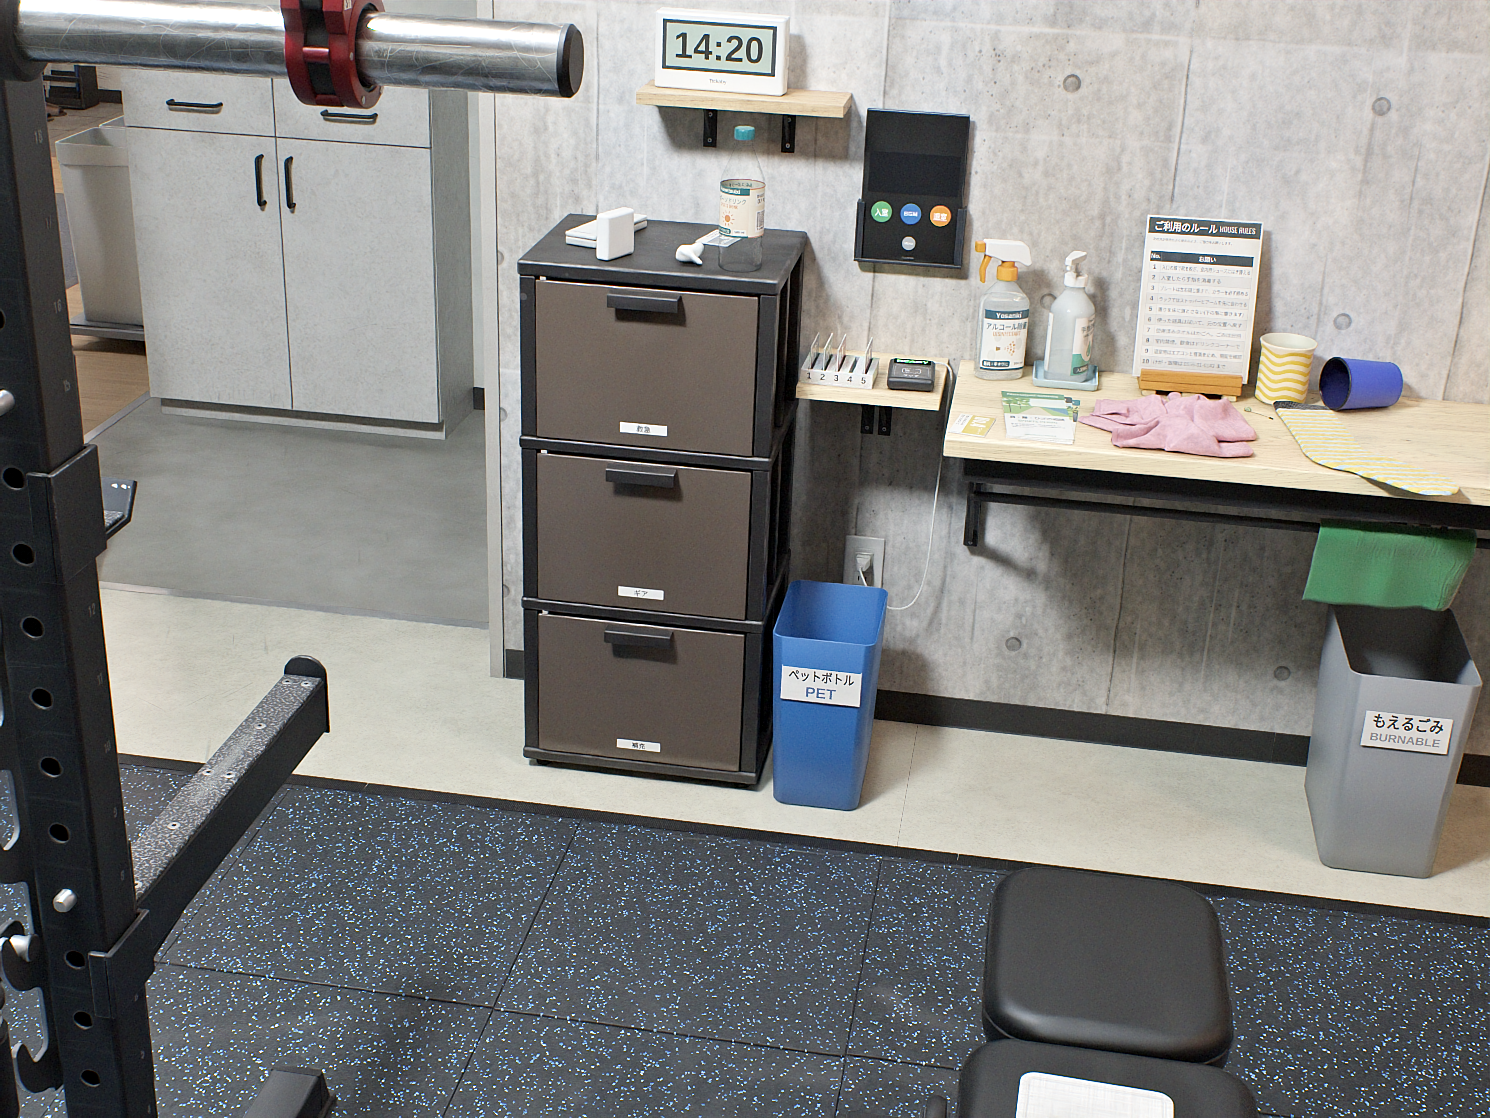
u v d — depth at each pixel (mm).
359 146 4421
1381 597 2867
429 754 3307
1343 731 2974
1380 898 3002
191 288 4635
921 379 3016
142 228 4593
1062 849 3100
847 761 3139
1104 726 3417
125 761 3245
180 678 3531
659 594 3094
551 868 2994
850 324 3201
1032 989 1987
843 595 3261
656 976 2746
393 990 2693
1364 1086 2578
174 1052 2552
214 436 4705
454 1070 2539
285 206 4510
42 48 1326
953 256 3105
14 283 1526
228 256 4585
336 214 4497
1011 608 3358
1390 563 2847
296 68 1283
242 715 3411
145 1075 1900
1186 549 3261
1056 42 2966
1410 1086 2581
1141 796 3265
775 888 2965
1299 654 3303
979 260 3122
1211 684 3353
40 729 1696
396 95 4359
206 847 2012
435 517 4283
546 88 1282
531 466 3049
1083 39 2957
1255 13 2901
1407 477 2727
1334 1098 2553
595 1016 2656
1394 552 2840
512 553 3479
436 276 4537
